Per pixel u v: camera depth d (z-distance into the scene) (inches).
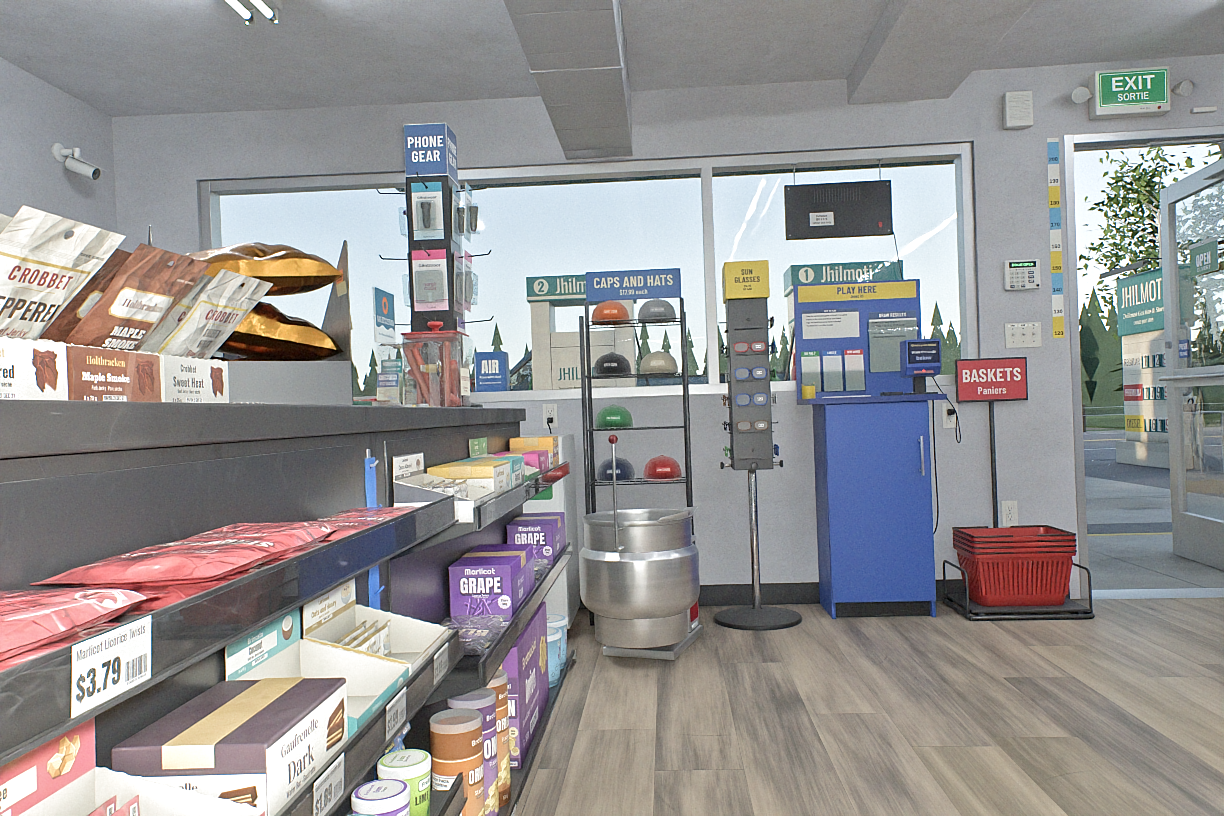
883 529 151.56
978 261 163.76
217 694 29.03
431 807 42.75
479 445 73.80
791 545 165.49
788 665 126.41
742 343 150.00
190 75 153.36
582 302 369.23
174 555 23.05
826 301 164.39
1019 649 131.00
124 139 172.38
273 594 24.12
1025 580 150.55
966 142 164.92
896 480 151.46
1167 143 163.86
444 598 61.62
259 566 25.79
